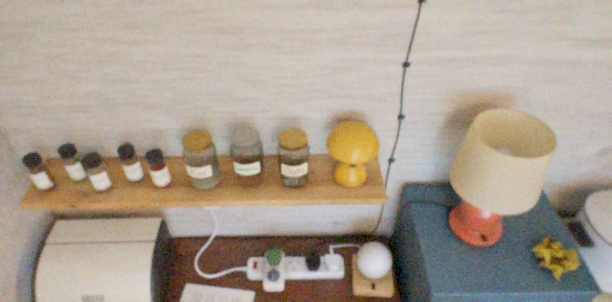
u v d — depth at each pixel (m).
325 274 1.239
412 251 1.122
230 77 0.988
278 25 0.900
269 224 1.361
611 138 1.114
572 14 0.883
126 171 1.053
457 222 1.078
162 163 1.056
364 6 0.872
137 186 1.072
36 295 1.123
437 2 0.866
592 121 1.075
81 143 1.128
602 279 1.083
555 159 1.165
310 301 1.206
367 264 1.163
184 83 0.999
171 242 1.285
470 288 0.962
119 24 0.900
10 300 1.120
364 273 1.182
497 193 0.881
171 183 1.078
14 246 1.140
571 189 1.248
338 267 1.244
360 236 1.404
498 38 0.920
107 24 0.900
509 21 0.894
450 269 0.999
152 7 0.874
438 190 1.186
